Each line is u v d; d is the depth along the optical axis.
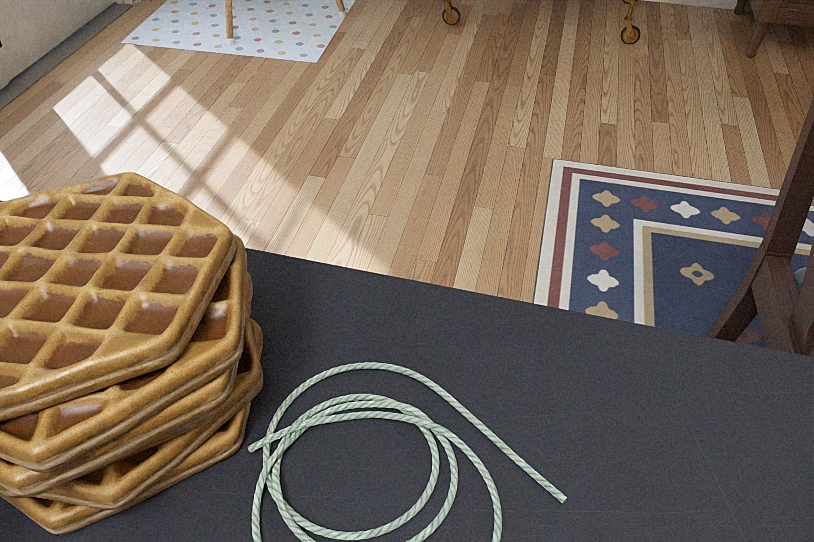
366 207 1.953
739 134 2.250
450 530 0.374
